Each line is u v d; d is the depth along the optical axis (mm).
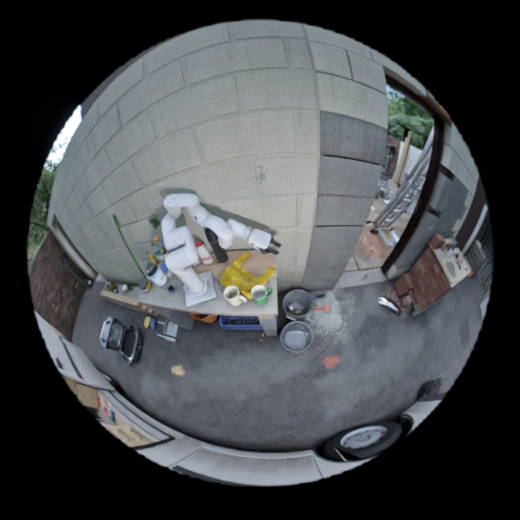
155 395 786
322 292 1531
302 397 838
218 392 926
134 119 322
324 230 913
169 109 351
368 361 914
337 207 775
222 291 845
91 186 518
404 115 1509
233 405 832
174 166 598
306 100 361
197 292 812
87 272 1804
